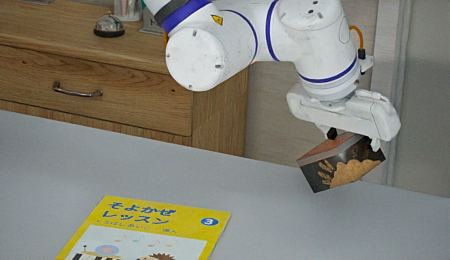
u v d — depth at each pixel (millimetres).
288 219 2068
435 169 3375
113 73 3119
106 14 3451
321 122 2054
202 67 1795
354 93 1994
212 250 1934
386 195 2183
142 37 3255
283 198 2150
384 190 2204
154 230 1984
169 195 2138
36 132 2392
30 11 3443
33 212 2046
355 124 2001
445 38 3246
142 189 2157
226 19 1845
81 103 3187
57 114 3228
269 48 1906
